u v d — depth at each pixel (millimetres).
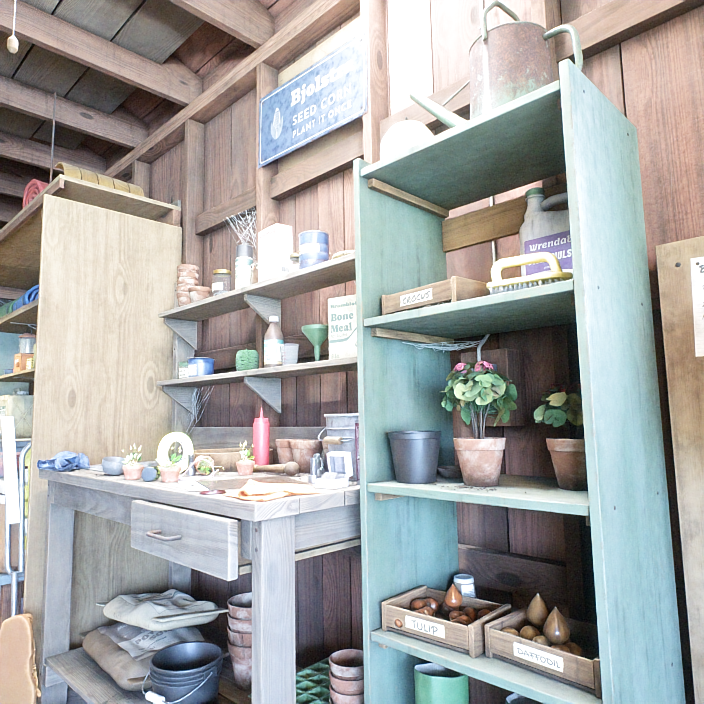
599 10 1369
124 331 2470
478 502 1057
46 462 2096
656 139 1298
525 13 1567
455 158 1264
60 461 1964
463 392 1170
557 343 1337
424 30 1829
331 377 2024
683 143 1257
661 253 1169
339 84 1968
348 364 1595
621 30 1327
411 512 1365
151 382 2535
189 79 2789
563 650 1009
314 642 1990
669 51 1292
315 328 1762
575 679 950
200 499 1269
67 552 2090
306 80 2105
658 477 1111
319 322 2098
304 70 2118
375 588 1251
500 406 1198
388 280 1390
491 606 1231
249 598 1871
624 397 1021
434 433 1245
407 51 1875
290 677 1160
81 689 1759
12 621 1942
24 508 2313
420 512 1389
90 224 2410
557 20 1476
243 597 1864
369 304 1330
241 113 2591
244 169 2539
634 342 1089
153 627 1838
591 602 1275
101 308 2408
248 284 2121
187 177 2727
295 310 2203
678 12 1268
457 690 1144
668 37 1295
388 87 1928
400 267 1429
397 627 1203
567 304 1084
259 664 1119
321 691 1532
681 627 1152
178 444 2449
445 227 1570
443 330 1385
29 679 1922
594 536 898
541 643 1039
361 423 1283
